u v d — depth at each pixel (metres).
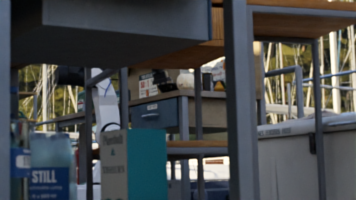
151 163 1.653
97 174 4.023
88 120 2.759
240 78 1.608
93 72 4.052
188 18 1.740
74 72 4.040
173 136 5.391
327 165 3.096
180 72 5.085
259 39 3.034
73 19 1.583
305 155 3.213
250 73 2.467
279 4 2.536
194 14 1.750
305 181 3.212
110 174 1.673
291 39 3.082
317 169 3.068
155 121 4.252
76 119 5.255
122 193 1.626
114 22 1.635
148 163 1.648
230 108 1.612
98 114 4.106
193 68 2.908
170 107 4.116
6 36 1.341
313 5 2.579
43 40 1.715
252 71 2.470
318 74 3.102
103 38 1.707
